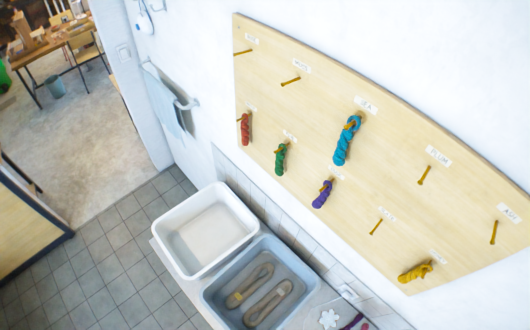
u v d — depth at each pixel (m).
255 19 0.558
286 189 0.877
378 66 0.404
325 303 1.047
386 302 0.815
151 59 1.301
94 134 2.546
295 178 0.791
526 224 0.299
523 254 0.335
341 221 0.725
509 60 0.241
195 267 1.117
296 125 0.642
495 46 0.246
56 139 2.470
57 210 1.950
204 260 1.142
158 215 2.036
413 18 0.313
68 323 1.396
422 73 0.350
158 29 1.010
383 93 0.407
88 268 1.683
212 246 1.188
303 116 0.603
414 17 0.311
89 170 2.252
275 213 1.111
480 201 0.356
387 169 0.491
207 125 1.168
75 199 2.042
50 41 2.544
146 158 2.391
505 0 0.207
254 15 0.552
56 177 2.163
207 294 0.961
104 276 1.666
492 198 0.335
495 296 0.423
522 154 0.280
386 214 0.561
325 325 0.984
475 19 0.248
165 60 1.141
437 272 0.517
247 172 1.108
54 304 1.458
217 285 1.001
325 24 0.433
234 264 1.003
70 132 2.547
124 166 2.314
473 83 0.296
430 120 0.373
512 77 0.248
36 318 1.358
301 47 0.486
